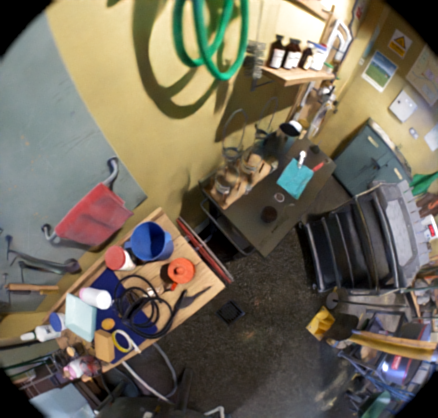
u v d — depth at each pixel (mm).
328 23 251
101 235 387
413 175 872
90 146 247
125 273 506
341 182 1801
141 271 516
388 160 989
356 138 1210
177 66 255
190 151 562
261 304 1279
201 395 869
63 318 363
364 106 1062
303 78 335
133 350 395
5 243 132
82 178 282
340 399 668
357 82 926
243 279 1360
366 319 1146
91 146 249
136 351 395
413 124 615
